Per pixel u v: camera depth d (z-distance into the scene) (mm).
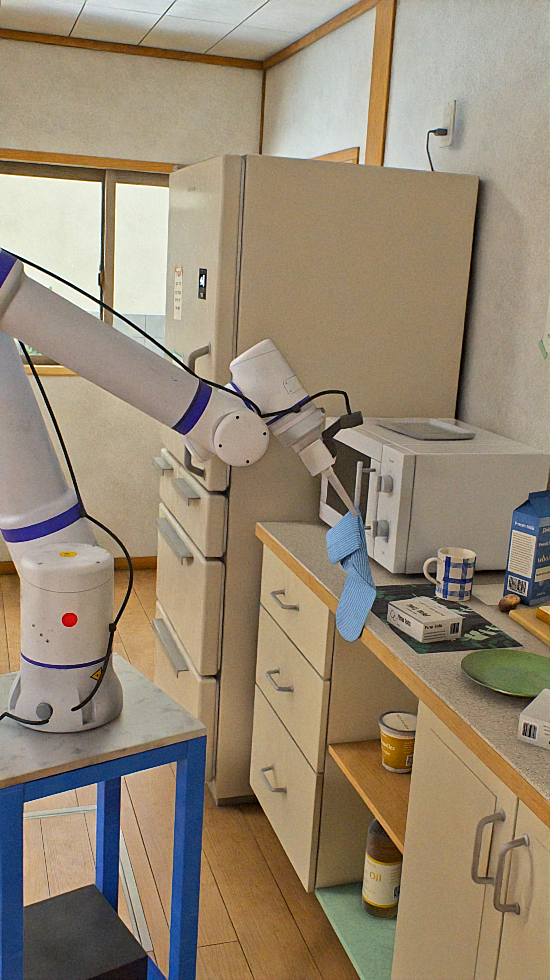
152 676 3730
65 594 1581
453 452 2178
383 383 2690
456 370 2748
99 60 4371
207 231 2570
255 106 4624
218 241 2467
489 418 2659
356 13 3476
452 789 1615
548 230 2378
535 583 2070
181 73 4489
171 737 1629
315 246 2540
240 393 1794
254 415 1647
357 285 2600
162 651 3259
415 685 1694
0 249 1522
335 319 2604
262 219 2481
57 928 1841
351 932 2189
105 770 1570
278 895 2479
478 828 1454
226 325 2519
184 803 1681
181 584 2949
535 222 2431
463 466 2184
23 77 4295
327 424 2583
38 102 4337
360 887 2351
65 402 4687
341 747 2238
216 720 2793
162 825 2755
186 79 4502
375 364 2669
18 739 1587
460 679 1681
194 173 2707
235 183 2439
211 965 2218
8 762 1514
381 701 2268
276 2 3526
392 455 2188
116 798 1995
